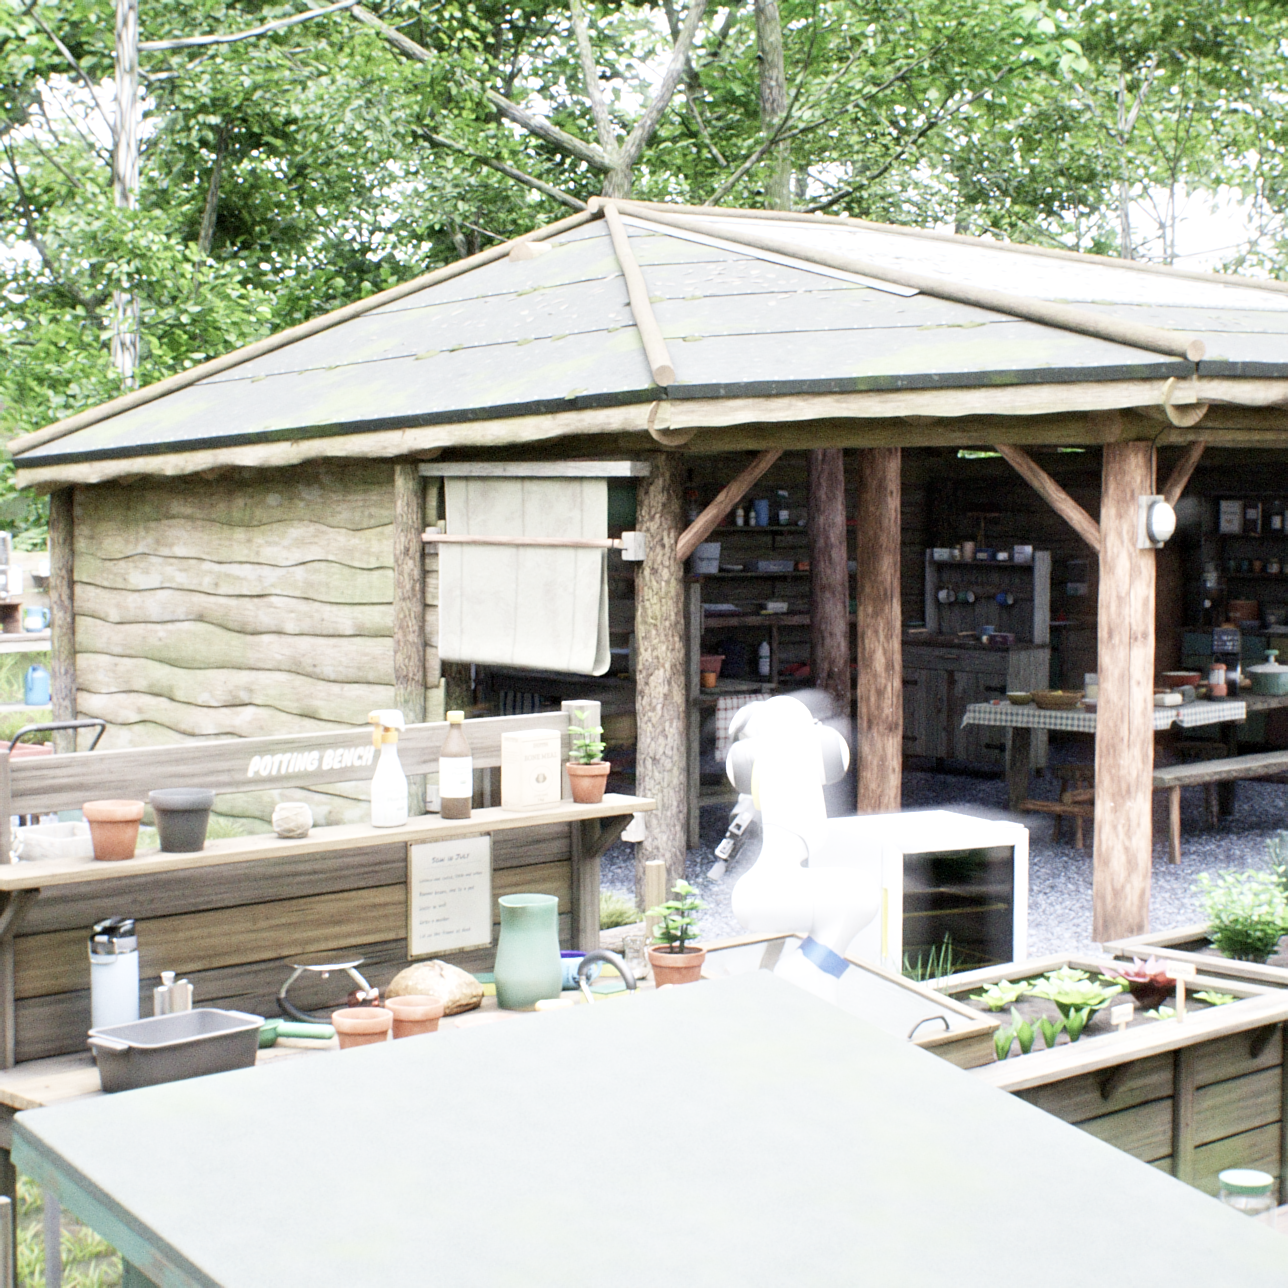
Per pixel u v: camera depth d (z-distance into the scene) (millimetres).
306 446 11872
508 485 11074
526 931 4837
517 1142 2609
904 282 11537
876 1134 2773
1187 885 11611
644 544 10573
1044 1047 5918
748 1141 2702
